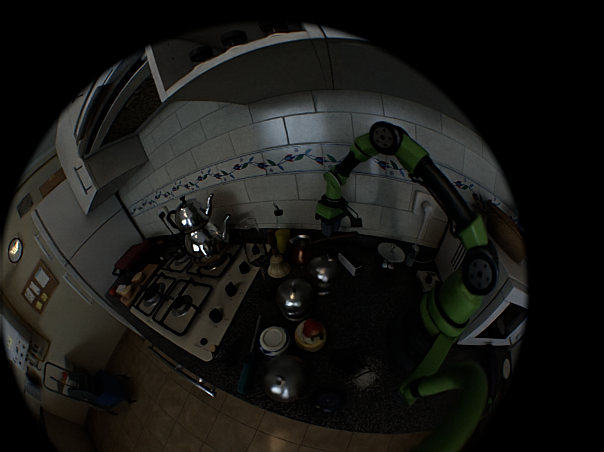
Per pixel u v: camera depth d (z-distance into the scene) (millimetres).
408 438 467
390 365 280
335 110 241
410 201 341
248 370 343
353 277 474
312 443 724
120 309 677
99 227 751
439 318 167
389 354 297
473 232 78
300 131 336
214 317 461
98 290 824
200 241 544
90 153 238
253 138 397
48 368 496
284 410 288
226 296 540
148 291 642
